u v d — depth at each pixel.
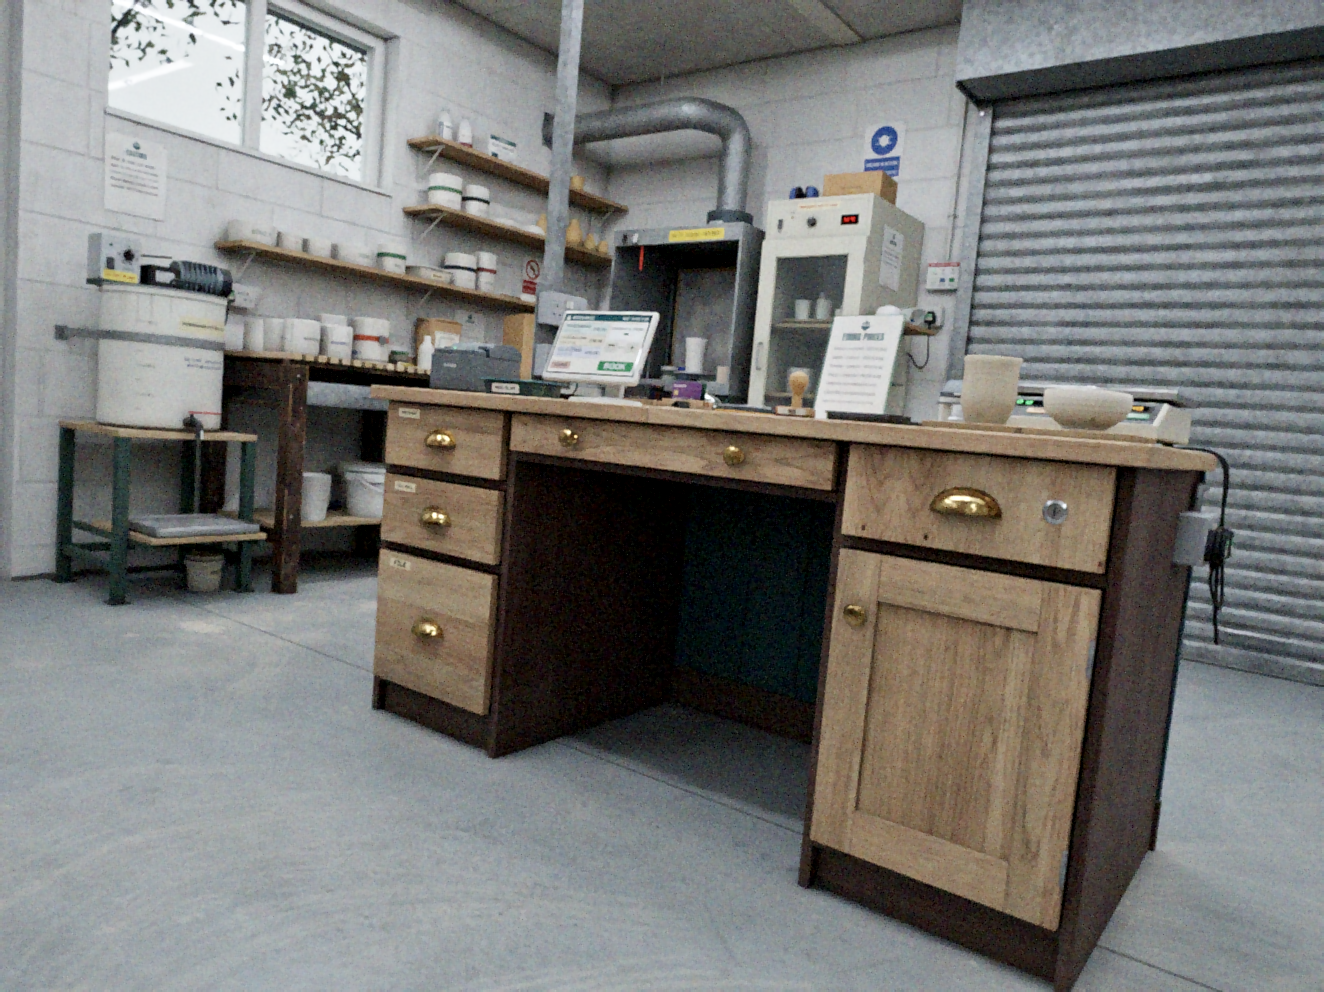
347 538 4.204
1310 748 2.518
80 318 3.229
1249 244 3.407
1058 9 3.500
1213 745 2.470
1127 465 1.174
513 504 1.896
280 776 1.765
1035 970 1.311
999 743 1.303
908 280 4.114
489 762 1.922
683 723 2.277
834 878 1.497
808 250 3.894
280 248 3.560
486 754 1.965
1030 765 1.271
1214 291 3.473
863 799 1.429
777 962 1.290
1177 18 3.266
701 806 1.793
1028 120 3.856
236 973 1.165
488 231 4.531
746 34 4.387
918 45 4.185
